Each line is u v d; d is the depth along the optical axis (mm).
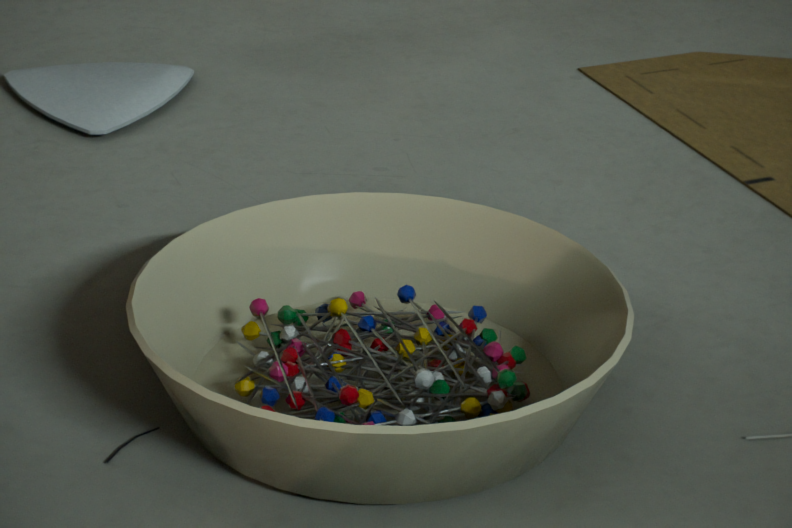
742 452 340
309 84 503
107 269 400
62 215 424
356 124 478
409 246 383
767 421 350
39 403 349
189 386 313
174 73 495
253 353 355
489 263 378
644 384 361
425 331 358
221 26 544
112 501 321
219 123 476
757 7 571
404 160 458
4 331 374
